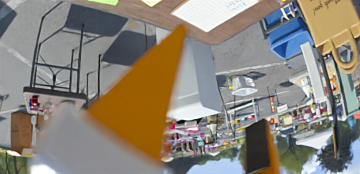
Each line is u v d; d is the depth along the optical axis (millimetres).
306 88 1764
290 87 5547
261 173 99
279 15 1255
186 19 769
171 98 57
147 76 53
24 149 3924
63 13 1553
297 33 1125
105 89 3584
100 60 2545
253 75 3985
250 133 121
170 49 69
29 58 2056
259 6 727
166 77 60
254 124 122
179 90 1730
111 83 3358
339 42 517
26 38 1679
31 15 1407
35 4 1308
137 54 2572
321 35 495
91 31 1926
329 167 26754
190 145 10152
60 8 1480
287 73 4180
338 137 696
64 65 2462
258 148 109
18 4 1205
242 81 3815
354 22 384
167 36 72
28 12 1354
